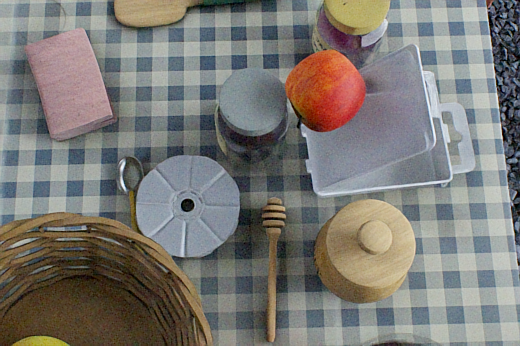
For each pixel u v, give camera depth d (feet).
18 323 2.286
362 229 1.987
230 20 2.625
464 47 2.594
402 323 2.312
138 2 2.613
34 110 2.521
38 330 2.278
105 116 2.433
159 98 2.536
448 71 2.567
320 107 2.044
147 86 2.549
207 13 2.633
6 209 2.418
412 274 2.357
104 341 2.269
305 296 2.336
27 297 2.306
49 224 2.139
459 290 2.343
